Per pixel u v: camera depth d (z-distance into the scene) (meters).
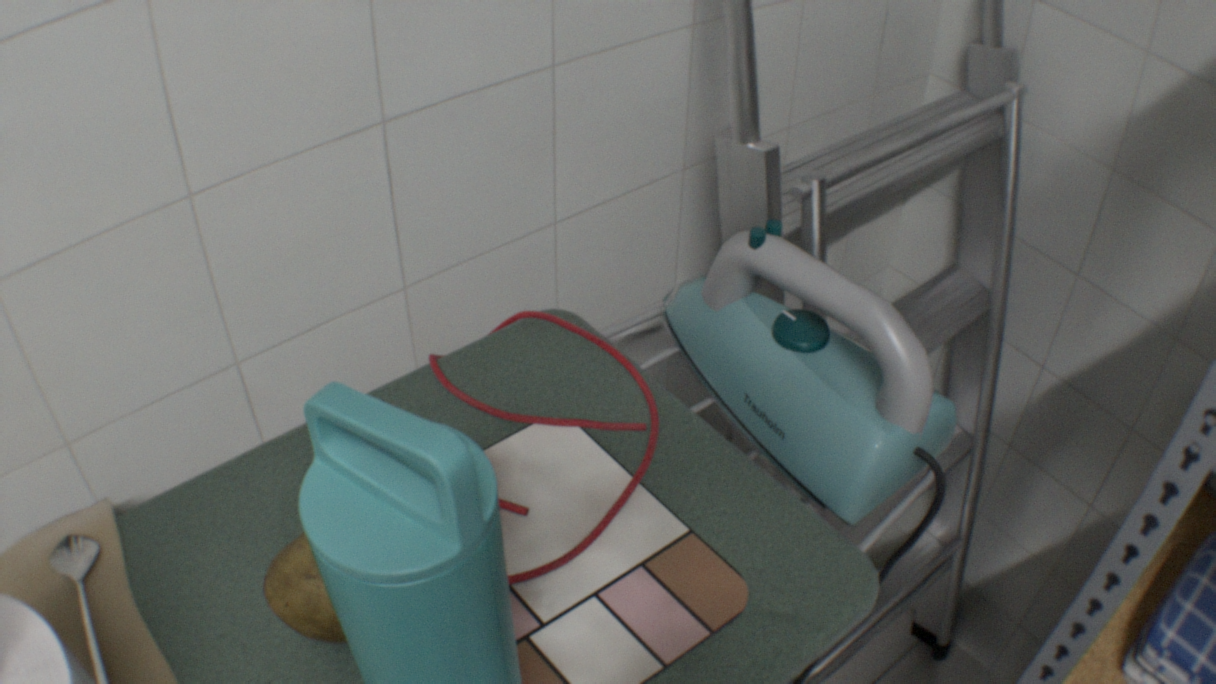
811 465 0.624
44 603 0.518
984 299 1.095
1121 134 0.916
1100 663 0.796
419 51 0.640
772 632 0.536
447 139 0.699
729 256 0.664
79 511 0.594
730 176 0.794
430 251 0.747
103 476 0.638
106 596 0.529
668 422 0.670
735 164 0.782
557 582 0.560
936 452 0.643
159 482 0.678
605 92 0.778
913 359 0.572
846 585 0.562
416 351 0.794
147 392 0.632
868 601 0.557
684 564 0.572
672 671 0.516
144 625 0.516
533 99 0.732
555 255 0.844
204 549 0.567
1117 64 0.884
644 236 0.911
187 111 0.547
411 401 0.681
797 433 0.629
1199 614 0.751
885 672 1.440
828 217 0.828
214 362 0.661
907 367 0.573
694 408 0.709
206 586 0.545
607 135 0.806
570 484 0.620
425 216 0.725
